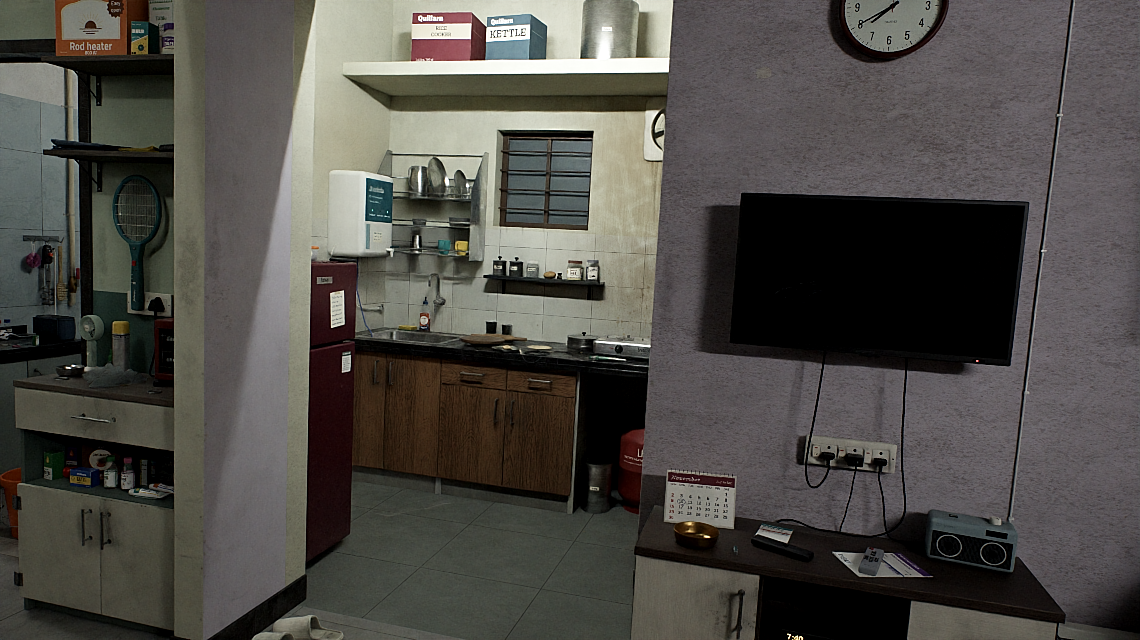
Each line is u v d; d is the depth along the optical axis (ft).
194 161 7.399
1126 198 6.499
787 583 7.488
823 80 7.070
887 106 6.942
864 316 6.756
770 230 6.910
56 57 8.574
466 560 11.037
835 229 6.759
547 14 14.453
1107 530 6.756
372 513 12.711
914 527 7.193
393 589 10.002
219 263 7.674
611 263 14.535
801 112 7.146
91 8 8.574
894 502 7.222
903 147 6.935
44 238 14.802
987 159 6.759
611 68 12.419
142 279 9.202
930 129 6.862
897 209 6.607
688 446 7.713
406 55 15.306
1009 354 6.470
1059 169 6.615
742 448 7.567
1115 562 6.761
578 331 14.830
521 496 13.438
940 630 6.111
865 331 6.765
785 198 6.851
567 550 11.600
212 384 7.716
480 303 15.337
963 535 6.595
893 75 6.906
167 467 9.084
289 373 8.952
